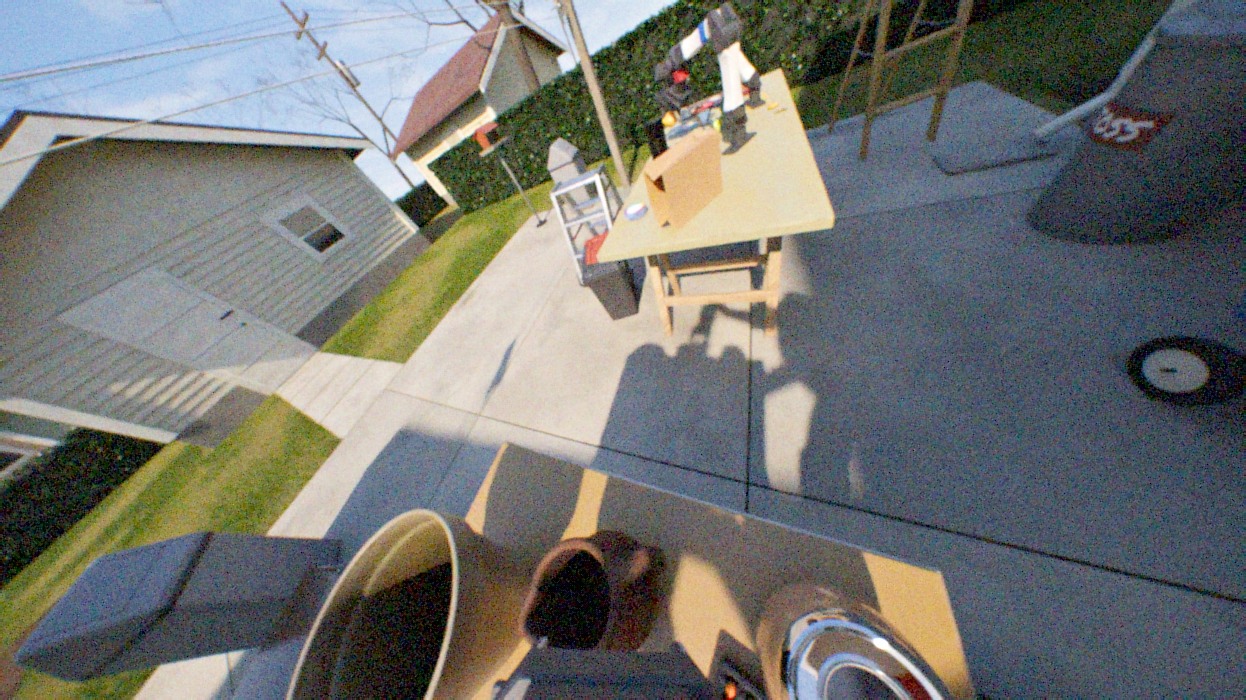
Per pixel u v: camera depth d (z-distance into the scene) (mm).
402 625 367
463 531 332
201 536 1158
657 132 1278
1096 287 907
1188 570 540
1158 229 883
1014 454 752
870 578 293
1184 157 756
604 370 1628
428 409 2126
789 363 1201
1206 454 616
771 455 1009
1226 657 474
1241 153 701
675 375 1406
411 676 336
